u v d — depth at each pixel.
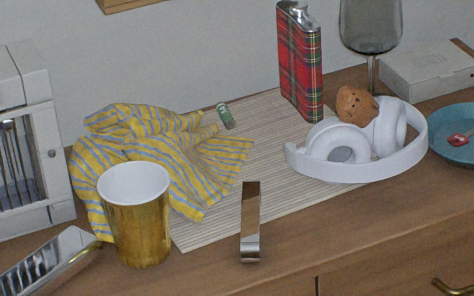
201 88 1.383
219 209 1.179
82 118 1.333
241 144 1.278
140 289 1.080
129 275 1.100
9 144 1.194
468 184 1.189
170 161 1.165
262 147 1.277
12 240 1.163
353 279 1.136
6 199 1.219
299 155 1.171
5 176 1.117
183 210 1.144
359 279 1.140
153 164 1.101
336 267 1.110
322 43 1.424
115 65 1.313
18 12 1.224
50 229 1.176
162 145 1.185
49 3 1.234
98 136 1.289
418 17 1.468
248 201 1.146
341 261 1.108
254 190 1.161
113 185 1.108
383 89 1.377
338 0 1.398
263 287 1.081
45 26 1.247
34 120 1.096
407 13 1.456
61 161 1.135
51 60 1.274
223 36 1.355
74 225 1.139
